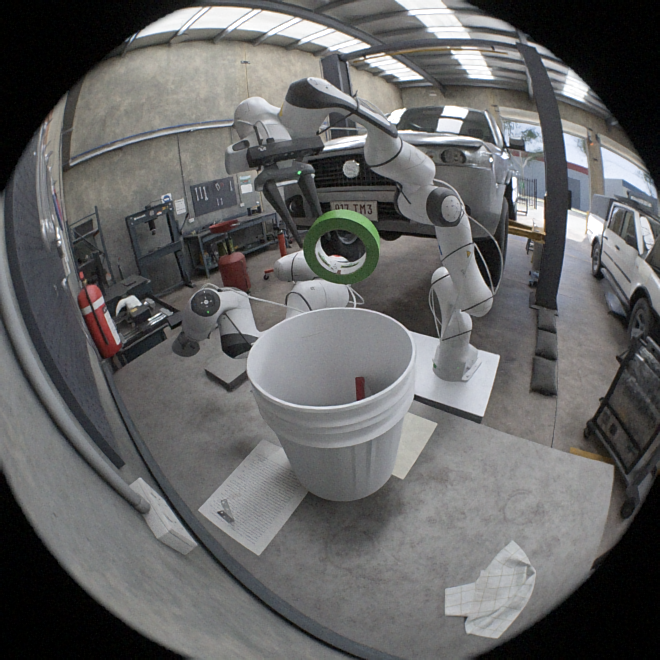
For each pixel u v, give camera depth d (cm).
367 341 64.7
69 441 18.3
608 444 102.9
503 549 37.5
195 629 8.6
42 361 20.4
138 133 328.7
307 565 44.0
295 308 74.7
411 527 49.5
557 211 221.5
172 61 278.3
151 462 59.6
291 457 53.0
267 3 181.5
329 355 69.2
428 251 509.0
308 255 42.8
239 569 37.1
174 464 68.3
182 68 310.0
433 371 103.4
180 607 11.0
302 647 17.4
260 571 42.3
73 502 10.6
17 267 14.6
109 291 234.0
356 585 38.8
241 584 36.6
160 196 428.7
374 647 23.5
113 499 20.3
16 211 12.3
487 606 25.3
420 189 62.5
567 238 649.8
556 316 270.5
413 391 50.7
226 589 26.5
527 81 452.0
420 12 227.3
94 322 104.5
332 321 64.7
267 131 36.3
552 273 262.0
